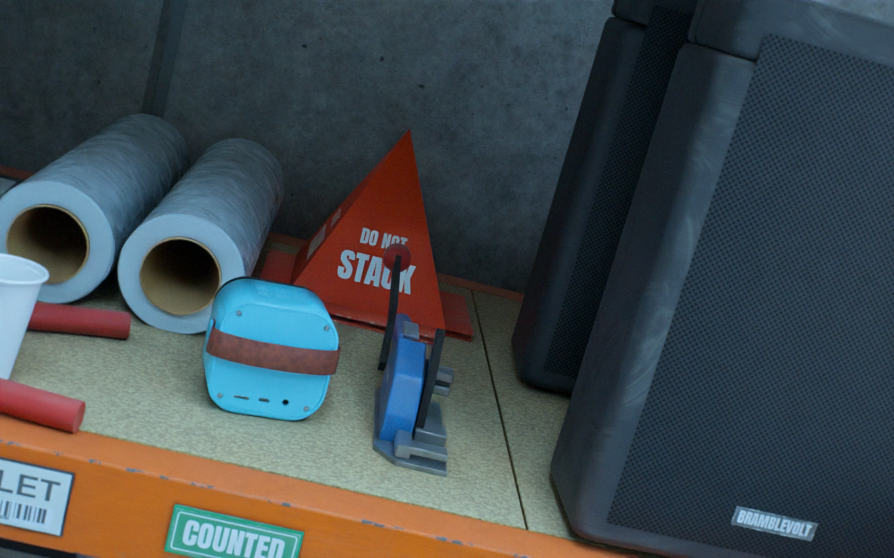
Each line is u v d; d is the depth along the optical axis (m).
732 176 0.934
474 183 1.830
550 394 1.384
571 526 1.029
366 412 1.184
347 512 0.971
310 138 1.800
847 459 1.004
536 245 1.860
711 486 1.001
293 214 1.829
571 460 1.065
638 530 1.012
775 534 1.020
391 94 1.788
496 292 1.758
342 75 1.778
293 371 1.083
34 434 0.956
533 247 1.860
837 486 1.010
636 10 1.268
